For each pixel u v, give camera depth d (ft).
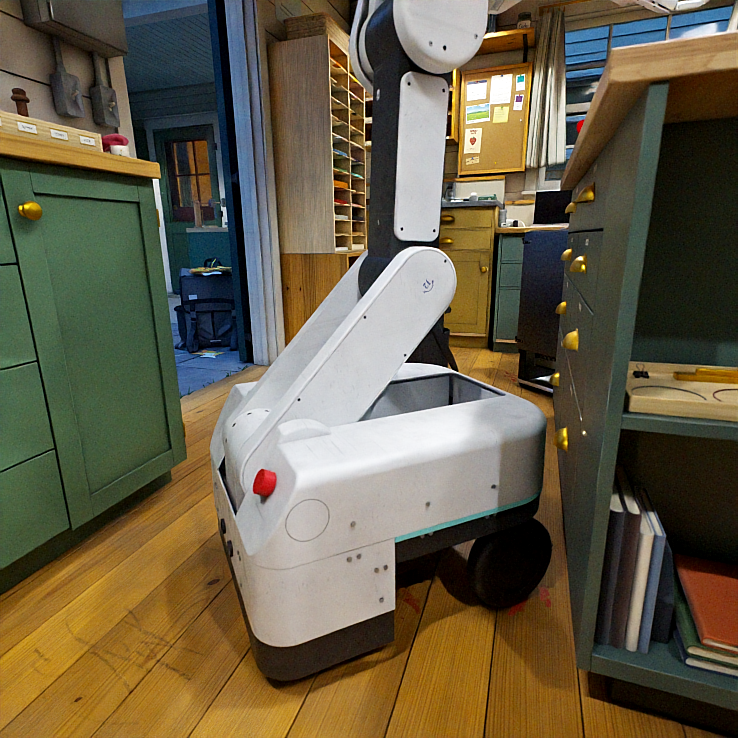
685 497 2.685
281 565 2.257
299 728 2.356
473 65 10.421
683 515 2.712
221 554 3.647
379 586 2.516
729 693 2.103
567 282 5.011
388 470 2.379
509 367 8.700
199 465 5.089
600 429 2.089
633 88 1.734
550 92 9.826
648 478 2.723
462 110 10.450
